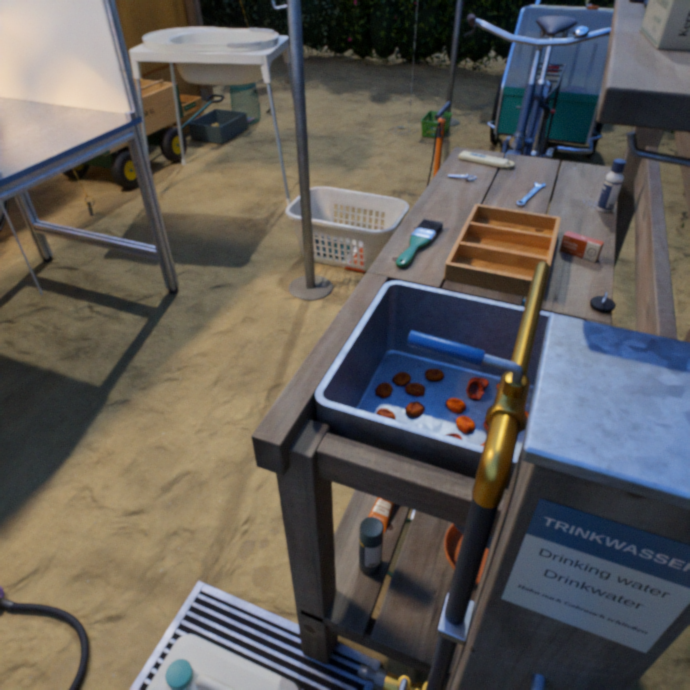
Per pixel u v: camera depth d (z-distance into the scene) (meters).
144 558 1.548
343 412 0.829
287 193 3.292
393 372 1.161
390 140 4.240
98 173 3.758
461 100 5.052
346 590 1.199
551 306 1.041
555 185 1.600
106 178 3.692
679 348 0.355
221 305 2.520
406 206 2.697
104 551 1.566
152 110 3.545
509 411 0.437
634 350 0.354
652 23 0.471
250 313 2.469
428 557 1.258
